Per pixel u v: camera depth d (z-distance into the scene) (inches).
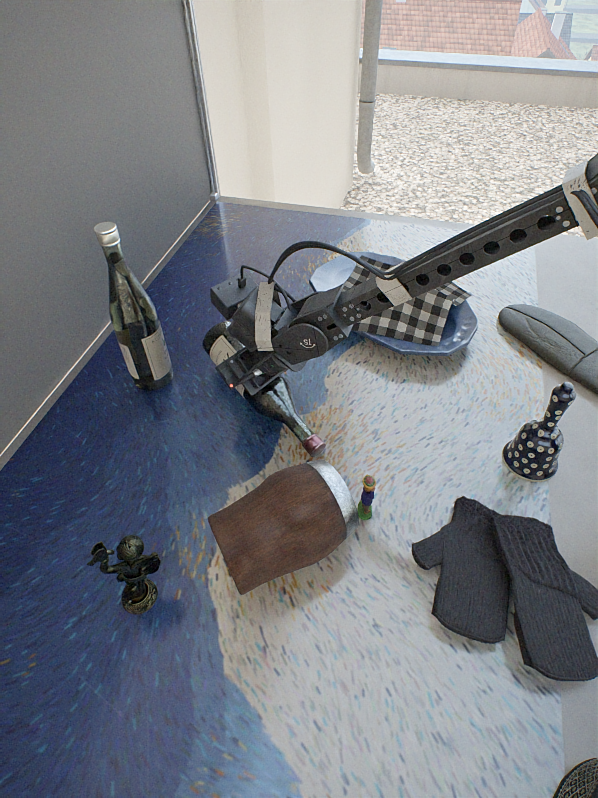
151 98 42.44
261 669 24.39
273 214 54.17
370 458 32.58
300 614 26.09
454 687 23.72
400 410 35.27
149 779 21.60
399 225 52.13
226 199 56.87
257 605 26.44
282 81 70.85
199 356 39.38
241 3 60.43
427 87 175.70
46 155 32.54
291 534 24.25
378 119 164.06
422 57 172.58
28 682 24.21
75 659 24.85
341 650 24.90
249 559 23.66
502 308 42.65
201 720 23.02
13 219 30.94
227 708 23.32
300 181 88.61
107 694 23.80
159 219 47.18
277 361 28.54
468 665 24.34
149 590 26.49
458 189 130.43
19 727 22.97
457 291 41.49
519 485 31.02
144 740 22.55
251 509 24.80
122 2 36.81
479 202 125.59
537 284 45.00
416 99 175.92
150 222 45.79
